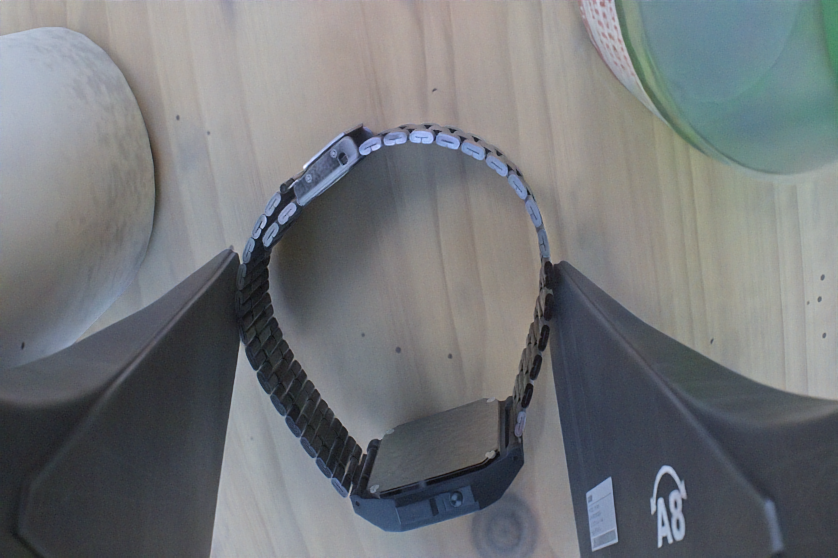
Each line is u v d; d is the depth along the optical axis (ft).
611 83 0.506
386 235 0.518
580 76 0.506
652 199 0.516
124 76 0.503
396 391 0.532
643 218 0.518
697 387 0.284
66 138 0.386
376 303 0.524
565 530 0.549
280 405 0.453
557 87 0.506
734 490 0.222
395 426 0.536
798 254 0.523
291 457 0.539
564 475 0.543
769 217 0.519
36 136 0.356
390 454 0.484
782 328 0.530
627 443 0.331
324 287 0.522
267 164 0.511
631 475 0.323
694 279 0.524
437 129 0.464
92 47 0.476
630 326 0.361
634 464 0.320
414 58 0.503
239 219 0.516
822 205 0.519
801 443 0.189
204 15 0.498
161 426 0.302
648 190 0.516
